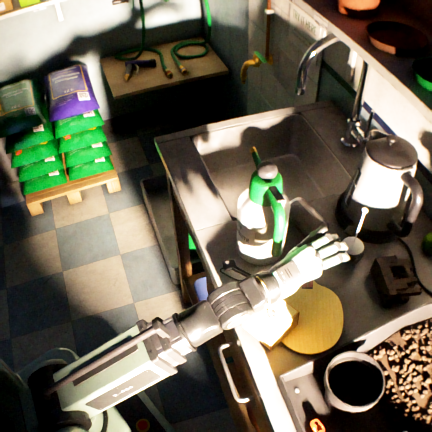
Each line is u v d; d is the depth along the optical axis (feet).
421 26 2.593
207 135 4.298
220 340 5.607
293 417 2.720
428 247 3.143
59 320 6.860
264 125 4.336
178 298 6.778
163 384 6.120
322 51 4.116
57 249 7.592
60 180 7.746
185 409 5.901
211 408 5.860
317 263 2.668
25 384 3.730
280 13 4.614
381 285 3.057
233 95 7.300
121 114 8.720
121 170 8.398
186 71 6.896
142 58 7.397
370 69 3.276
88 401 2.916
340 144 3.978
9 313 7.055
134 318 6.703
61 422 2.886
